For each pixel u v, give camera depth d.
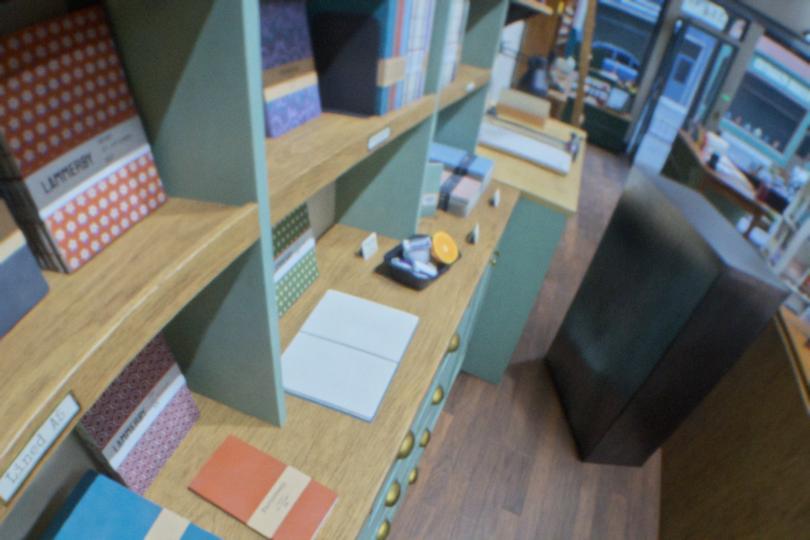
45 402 0.256
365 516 0.637
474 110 1.032
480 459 1.798
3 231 0.255
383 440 0.693
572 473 1.798
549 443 1.860
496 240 1.011
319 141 0.482
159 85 0.286
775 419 1.043
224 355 0.603
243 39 0.234
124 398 0.539
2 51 0.172
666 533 1.618
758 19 2.022
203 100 0.291
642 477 1.819
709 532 1.300
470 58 0.896
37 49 0.193
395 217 0.915
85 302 0.314
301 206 0.727
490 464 1.790
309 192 0.444
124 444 0.566
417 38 0.503
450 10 0.488
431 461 1.780
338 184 0.898
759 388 1.162
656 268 1.182
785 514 0.915
